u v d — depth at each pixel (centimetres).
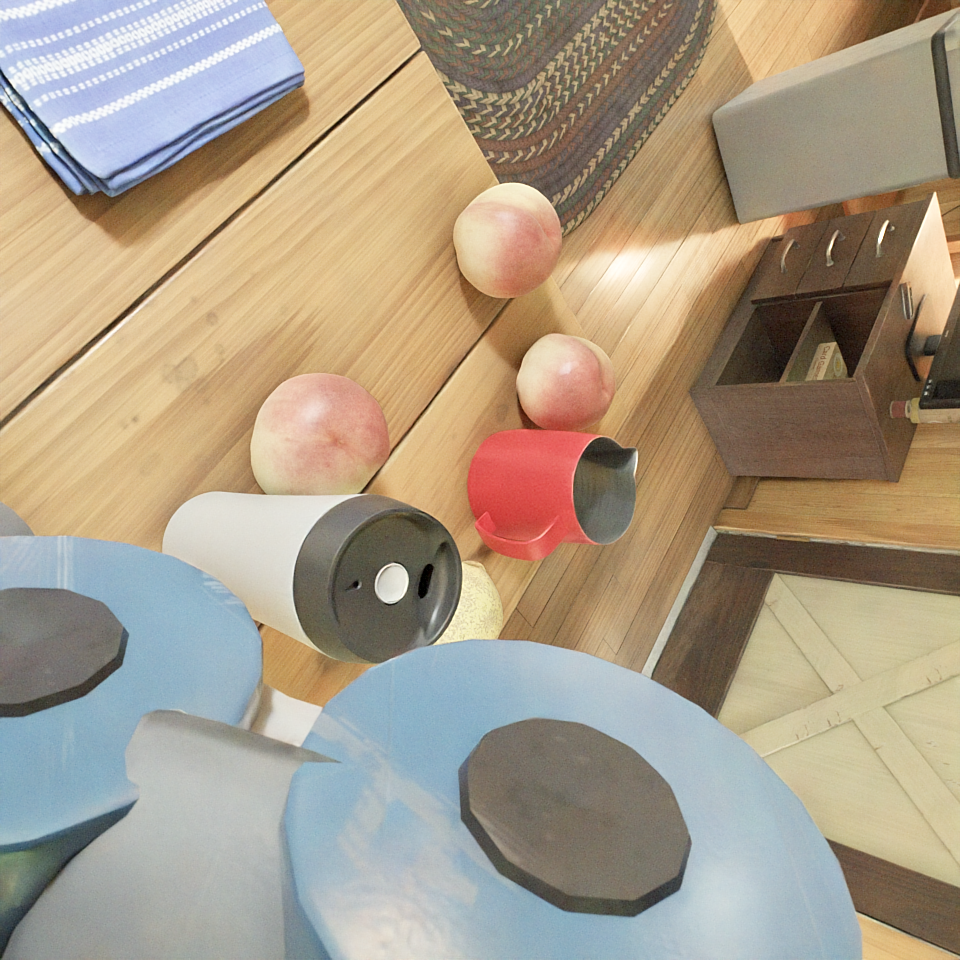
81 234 38.9
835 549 206.7
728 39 231.2
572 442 53.3
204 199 43.4
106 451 40.1
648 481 208.2
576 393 57.0
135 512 41.3
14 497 37.2
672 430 216.0
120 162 37.8
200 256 43.3
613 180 191.4
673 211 212.6
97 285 39.5
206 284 43.6
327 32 48.7
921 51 183.0
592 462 59.5
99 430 39.8
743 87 239.0
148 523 41.8
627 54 193.8
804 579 207.0
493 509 56.8
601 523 58.2
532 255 52.5
